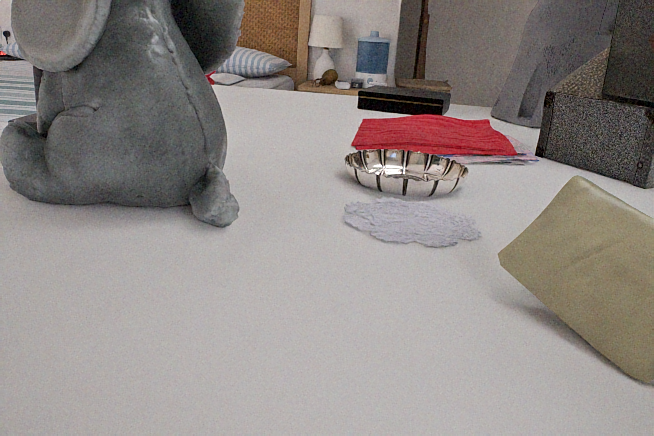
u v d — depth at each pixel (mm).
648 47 671
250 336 262
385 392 228
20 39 377
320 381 232
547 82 924
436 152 649
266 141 681
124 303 282
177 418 205
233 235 381
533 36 947
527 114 964
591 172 645
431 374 243
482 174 597
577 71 701
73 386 217
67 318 265
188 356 243
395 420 212
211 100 416
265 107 942
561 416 220
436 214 456
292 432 202
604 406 228
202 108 402
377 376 239
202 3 427
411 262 358
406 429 208
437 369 246
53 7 365
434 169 582
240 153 612
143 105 373
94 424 198
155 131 376
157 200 402
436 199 496
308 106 987
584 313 274
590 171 650
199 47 453
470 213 464
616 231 282
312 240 383
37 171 395
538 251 301
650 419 221
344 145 690
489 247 393
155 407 209
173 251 349
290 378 233
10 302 275
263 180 516
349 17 3001
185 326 266
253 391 223
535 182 581
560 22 904
